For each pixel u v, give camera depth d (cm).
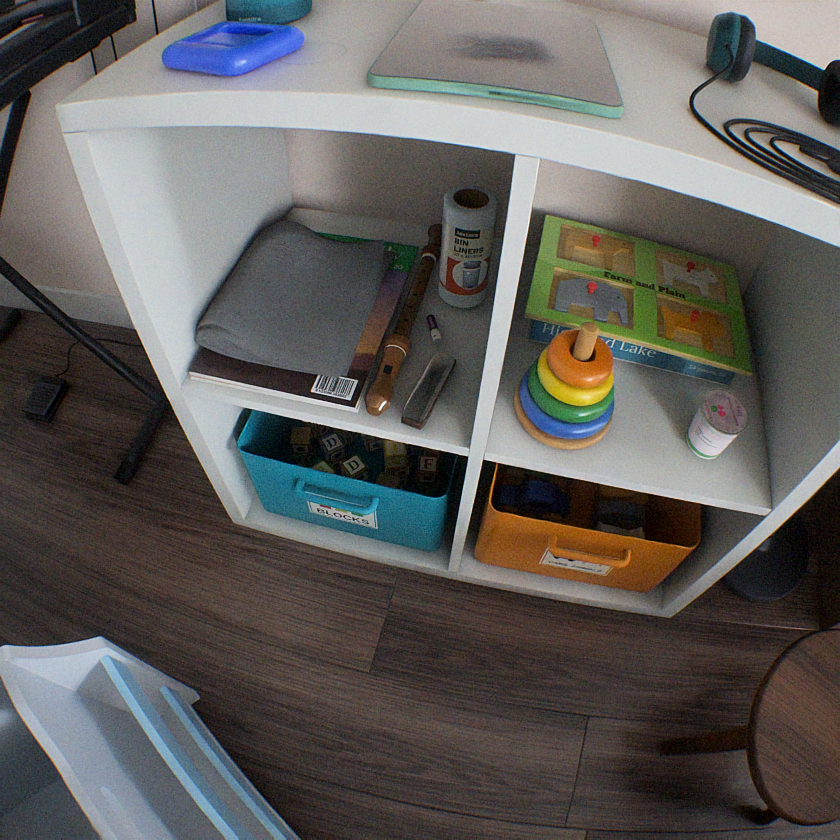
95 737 49.5
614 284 71.4
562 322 66.6
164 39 45.1
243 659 85.5
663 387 68.8
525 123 32.9
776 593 89.3
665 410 66.7
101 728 53.1
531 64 36.1
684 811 69.7
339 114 35.2
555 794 73.4
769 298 69.0
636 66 40.6
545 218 78.4
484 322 74.1
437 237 80.2
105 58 71.2
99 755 46.7
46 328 127.4
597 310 67.7
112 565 93.4
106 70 41.0
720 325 67.3
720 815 68.3
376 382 64.4
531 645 88.2
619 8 53.6
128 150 46.0
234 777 63.1
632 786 73.3
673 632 88.6
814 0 42.4
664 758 75.6
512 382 68.6
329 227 85.3
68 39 48.3
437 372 66.5
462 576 92.7
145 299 56.1
